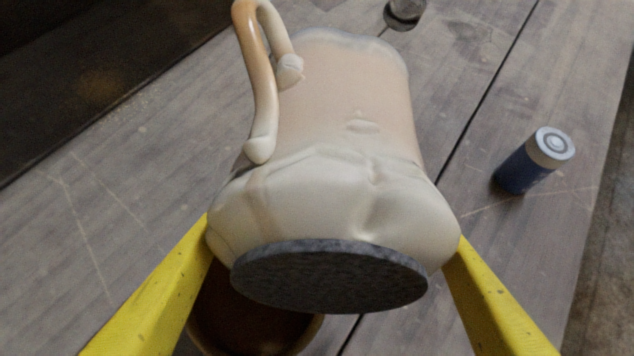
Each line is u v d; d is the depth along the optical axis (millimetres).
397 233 93
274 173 92
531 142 282
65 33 350
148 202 273
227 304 235
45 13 335
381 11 434
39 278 237
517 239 299
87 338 224
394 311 256
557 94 399
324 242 90
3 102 301
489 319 95
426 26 431
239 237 100
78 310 230
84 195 270
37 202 262
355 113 108
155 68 342
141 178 283
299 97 119
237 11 110
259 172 95
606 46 459
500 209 312
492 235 298
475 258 114
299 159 95
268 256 93
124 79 330
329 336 242
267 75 109
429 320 256
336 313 137
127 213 267
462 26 440
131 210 268
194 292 113
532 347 84
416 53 403
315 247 89
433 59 402
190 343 229
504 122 366
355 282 107
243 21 109
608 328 1090
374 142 102
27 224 253
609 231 1271
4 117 294
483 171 330
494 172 332
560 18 478
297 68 127
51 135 292
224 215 99
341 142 100
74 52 339
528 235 302
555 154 272
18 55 329
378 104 119
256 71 109
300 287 113
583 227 313
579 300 1124
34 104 304
